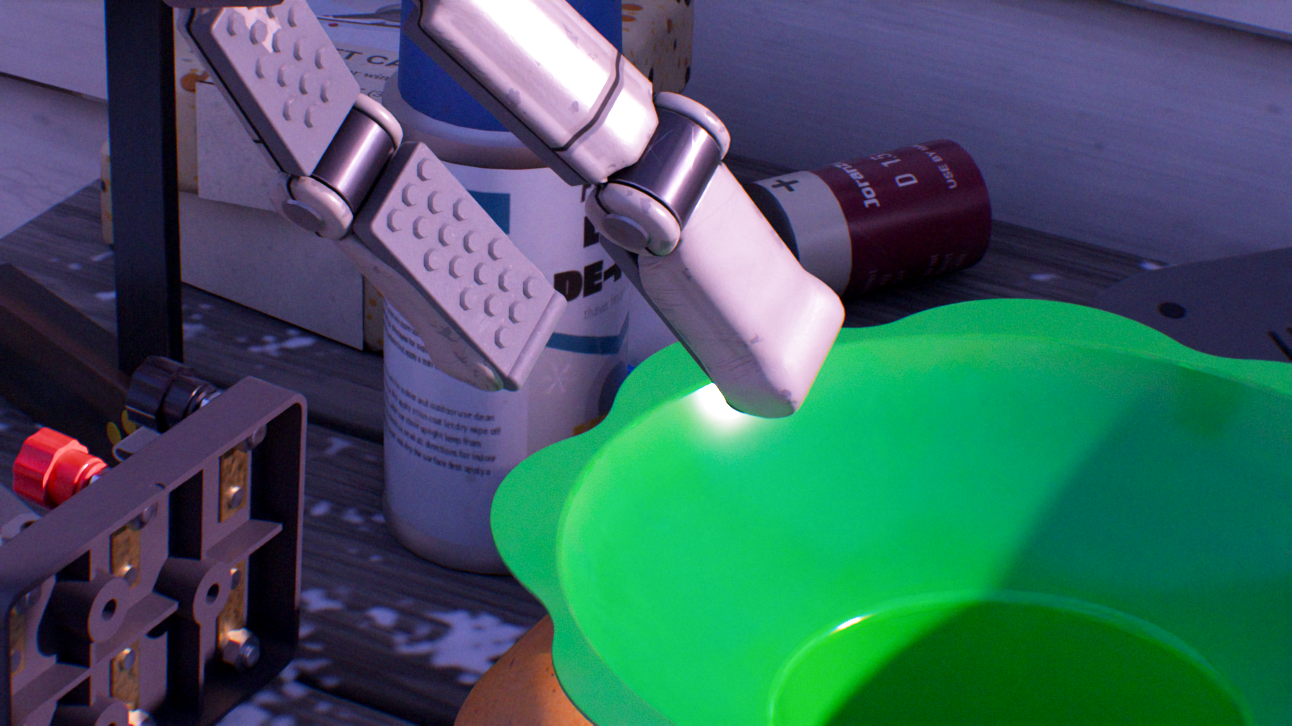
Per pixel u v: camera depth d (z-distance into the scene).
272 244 0.830
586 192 0.703
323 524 0.755
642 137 0.408
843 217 0.833
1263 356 0.750
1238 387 0.549
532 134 0.404
